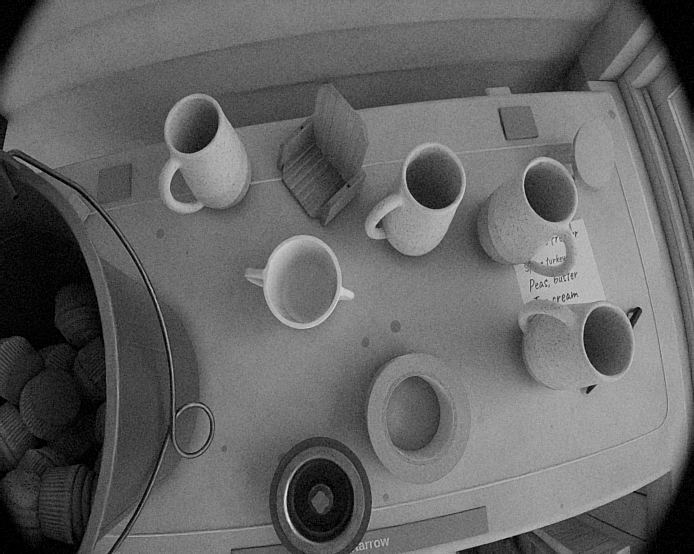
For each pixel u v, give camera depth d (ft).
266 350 1.403
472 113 1.613
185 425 1.219
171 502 1.288
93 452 1.254
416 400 1.364
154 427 0.945
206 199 1.356
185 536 1.264
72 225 0.717
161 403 0.992
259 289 1.452
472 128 1.597
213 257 1.480
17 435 0.985
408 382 1.377
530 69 2.296
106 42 1.625
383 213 1.129
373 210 1.146
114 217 1.519
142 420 0.867
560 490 1.288
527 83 2.411
